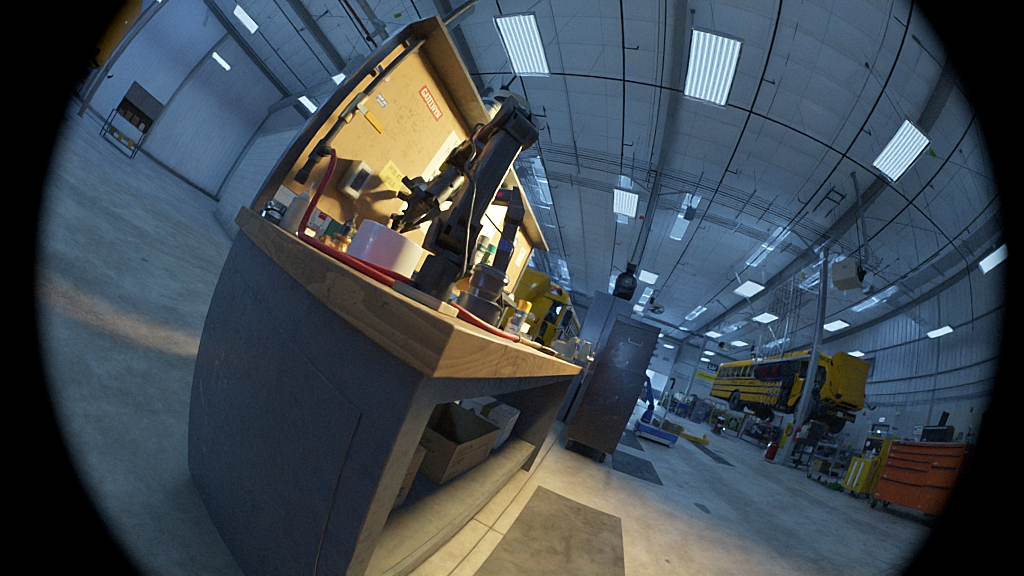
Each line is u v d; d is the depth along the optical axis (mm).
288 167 551
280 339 313
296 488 234
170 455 303
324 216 5341
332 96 573
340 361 275
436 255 436
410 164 954
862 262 3376
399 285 394
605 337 4003
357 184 737
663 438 4325
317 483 230
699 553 958
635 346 2689
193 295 1278
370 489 218
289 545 205
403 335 241
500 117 483
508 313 6698
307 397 270
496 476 1148
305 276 308
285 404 277
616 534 1145
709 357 21995
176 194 3783
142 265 868
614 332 2791
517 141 502
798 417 4900
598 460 2473
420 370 226
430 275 407
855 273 3532
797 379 7115
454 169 687
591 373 3889
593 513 1362
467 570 650
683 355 22751
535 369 569
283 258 340
